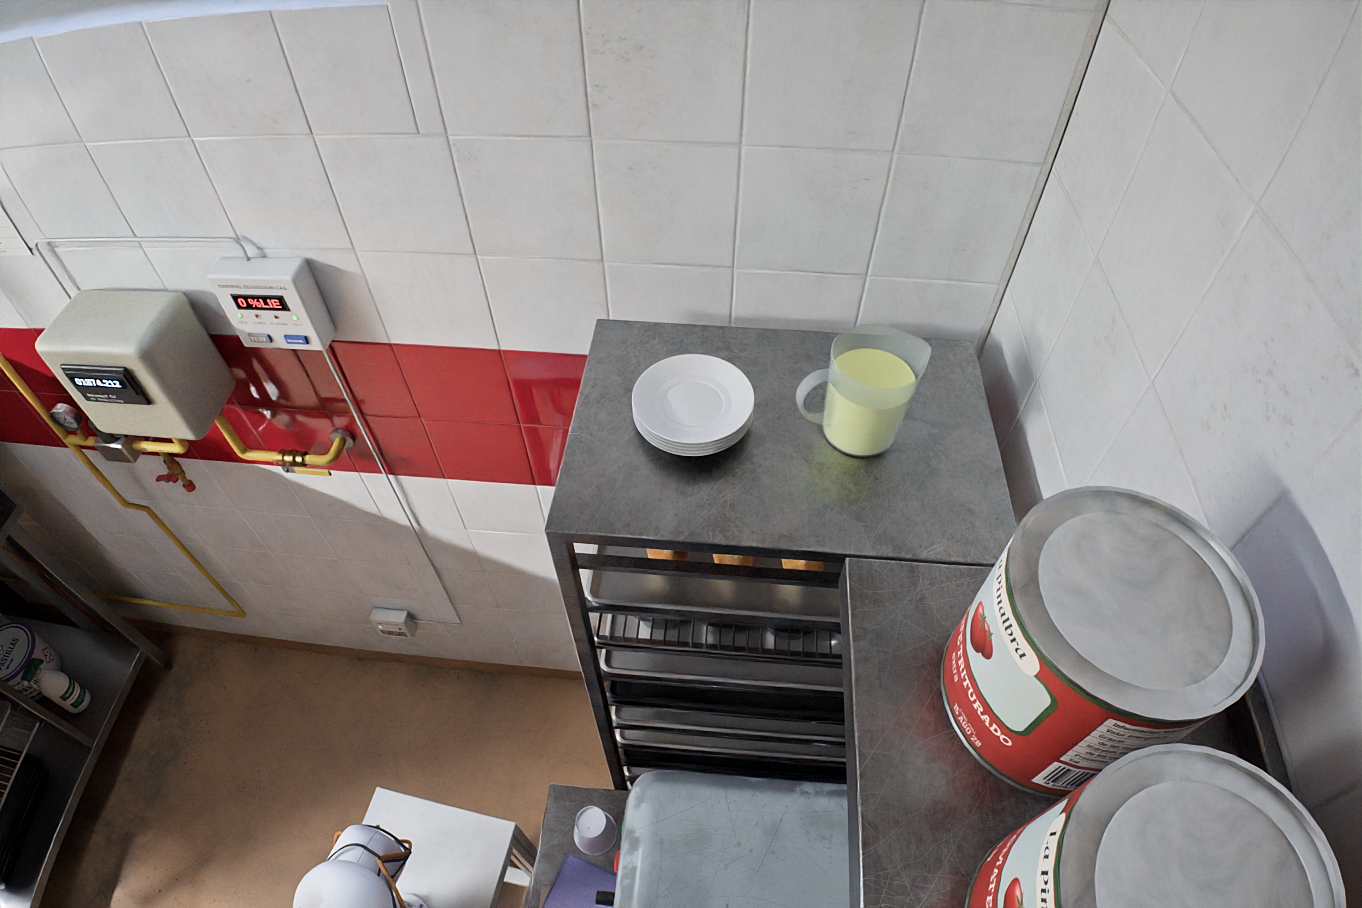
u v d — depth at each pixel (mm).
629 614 1083
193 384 1267
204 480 1719
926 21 832
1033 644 405
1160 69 682
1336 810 409
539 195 1059
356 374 1384
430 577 1976
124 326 1164
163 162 1054
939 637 564
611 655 1303
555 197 1060
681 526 885
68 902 1916
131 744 2249
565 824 1365
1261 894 314
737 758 1550
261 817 2127
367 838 1030
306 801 2164
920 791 491
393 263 1176
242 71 939
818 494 916
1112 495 468
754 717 1357
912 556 859
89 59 926
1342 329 449
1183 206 645
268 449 1596
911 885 453
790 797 836
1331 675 434
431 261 1166
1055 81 867
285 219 1123
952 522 889
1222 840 332
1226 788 347
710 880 777
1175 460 644
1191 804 344
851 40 859
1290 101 496
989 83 879
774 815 820
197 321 1265
